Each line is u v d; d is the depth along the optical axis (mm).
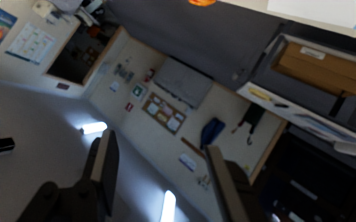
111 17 5530
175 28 3112
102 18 6639
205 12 2110
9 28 3012
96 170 101
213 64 3525
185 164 4221
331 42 1396
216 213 3687
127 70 5825
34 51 3592
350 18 359
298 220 3199
